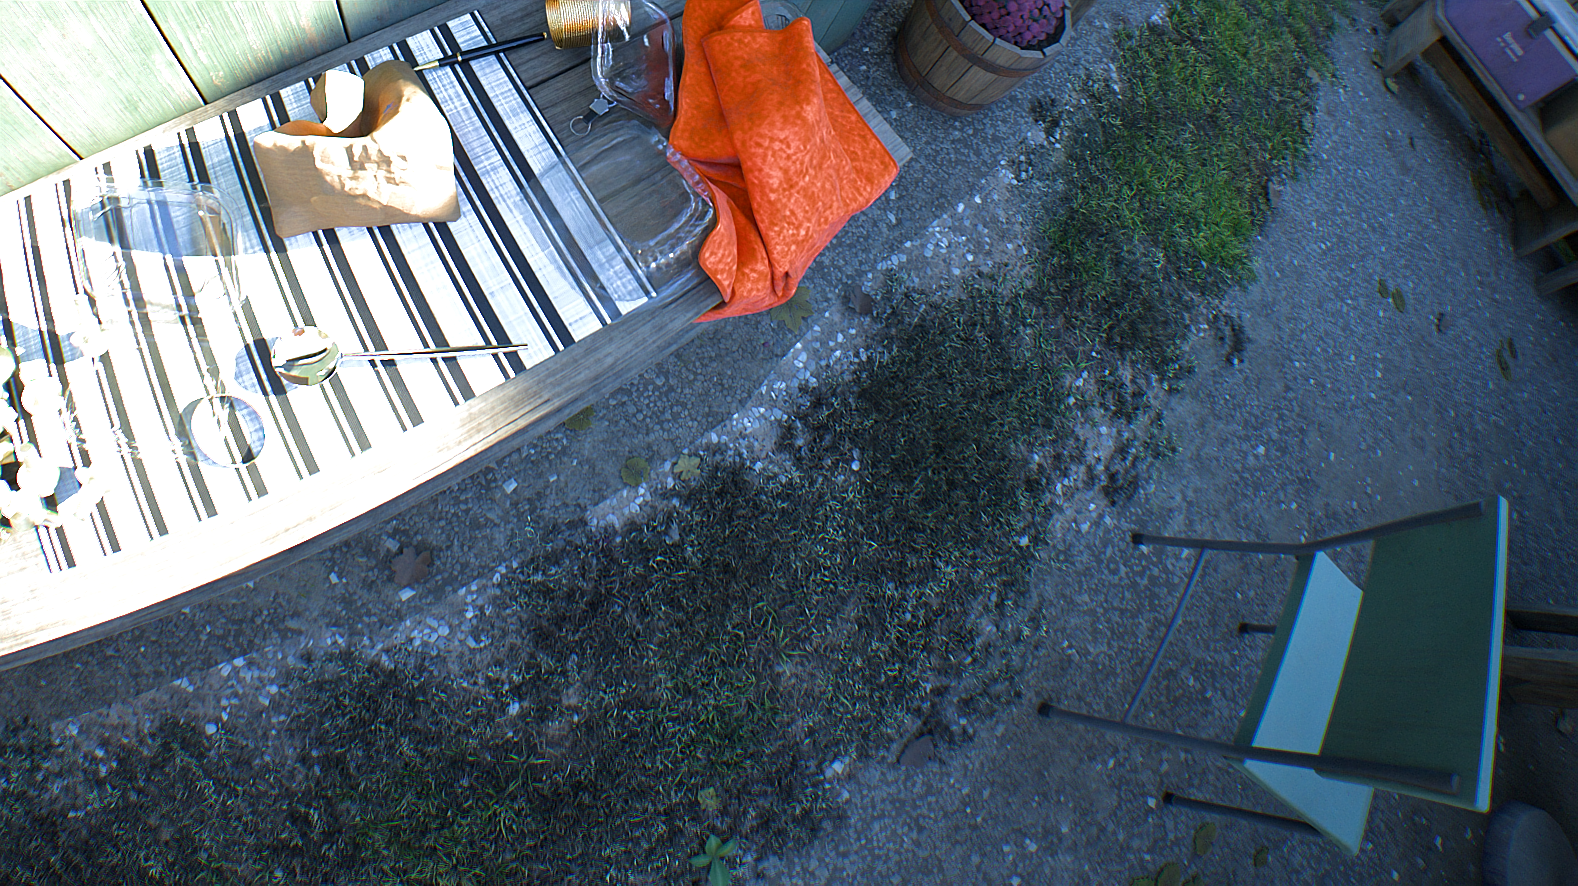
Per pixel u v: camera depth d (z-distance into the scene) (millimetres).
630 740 820
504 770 776
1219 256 1448
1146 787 658
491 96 623
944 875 615
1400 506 933
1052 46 1417
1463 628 302
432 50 646
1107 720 679
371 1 625
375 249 527
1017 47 1403
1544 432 954
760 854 677
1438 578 374
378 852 647
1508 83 1423
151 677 778
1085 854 593
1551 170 1254
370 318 493
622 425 1188
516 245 542
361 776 733
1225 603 886
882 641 936
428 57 641
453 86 625
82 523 360
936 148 1612
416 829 684
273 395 447
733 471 1143
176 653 818
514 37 666
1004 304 1365
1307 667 508
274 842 626
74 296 432
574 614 968
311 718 790
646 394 1228
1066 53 1840
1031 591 975
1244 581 909
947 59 1539
